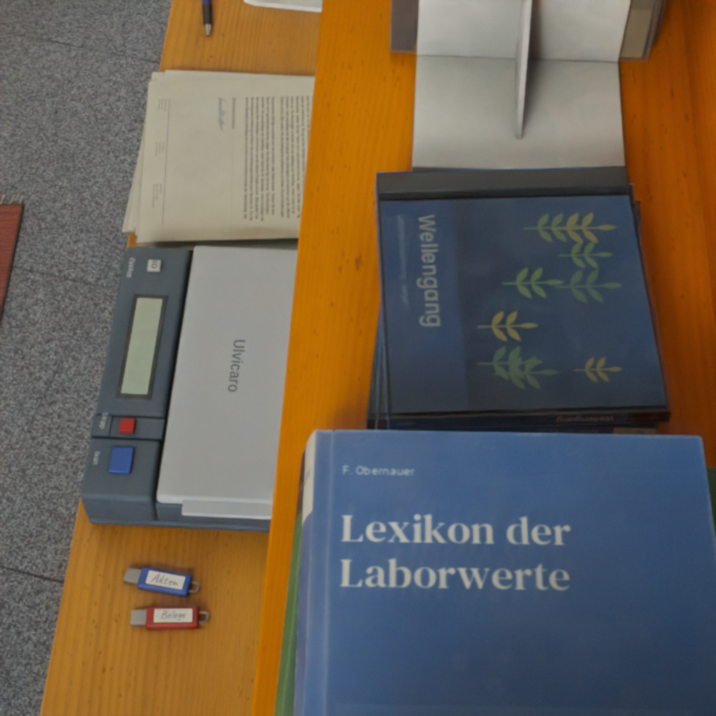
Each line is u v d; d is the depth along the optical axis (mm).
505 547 545
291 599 573
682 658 520
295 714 518
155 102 1442
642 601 533
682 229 716
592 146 742
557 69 773
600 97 762
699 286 696
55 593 1982
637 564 542
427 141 744
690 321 684
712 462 640
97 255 2317
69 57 2571
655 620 529
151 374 1211
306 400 659
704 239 712
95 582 1161
